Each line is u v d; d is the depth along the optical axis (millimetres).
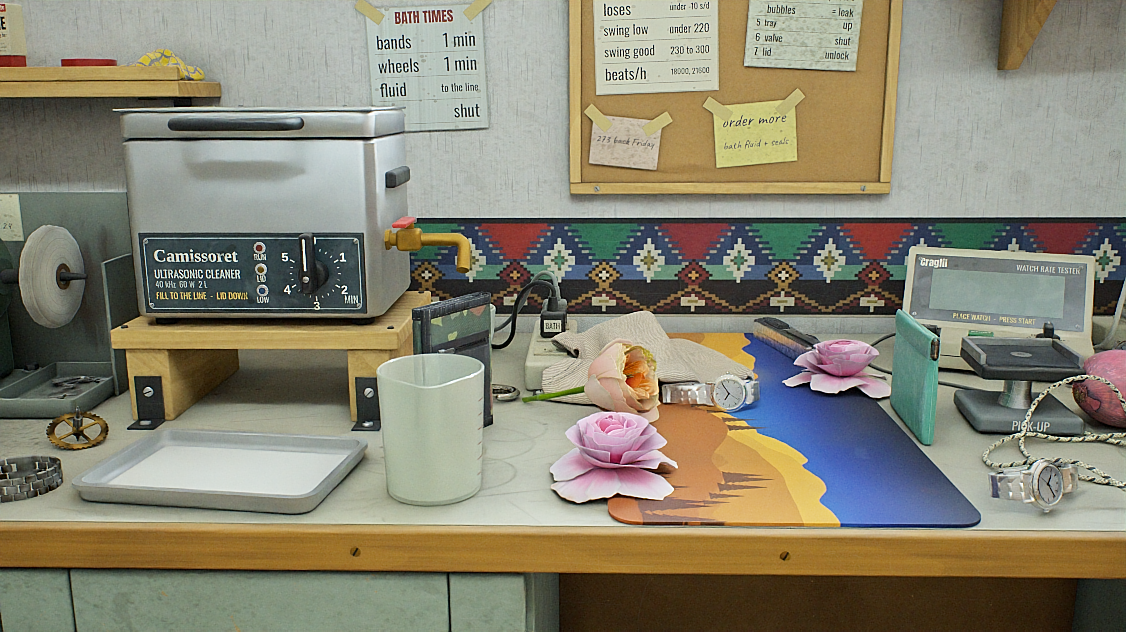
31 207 1027
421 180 1236
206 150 879
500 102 1212
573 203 1236
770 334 1176
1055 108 1193
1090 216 1220
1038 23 1097
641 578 1308
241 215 891
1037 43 1178
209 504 724
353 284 899
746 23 1174
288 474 784
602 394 857
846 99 1189
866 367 1100
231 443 847
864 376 1064
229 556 698
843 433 876
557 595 1243
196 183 886
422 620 712
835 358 985
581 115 1203
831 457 818
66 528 699
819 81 1185
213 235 893
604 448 746
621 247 1247
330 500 743
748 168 1210
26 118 1235
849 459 813
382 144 910
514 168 1229
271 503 716
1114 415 872
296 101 1220
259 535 694
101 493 736
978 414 879
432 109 1213
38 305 930
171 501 728
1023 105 1194
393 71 1205
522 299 1207
